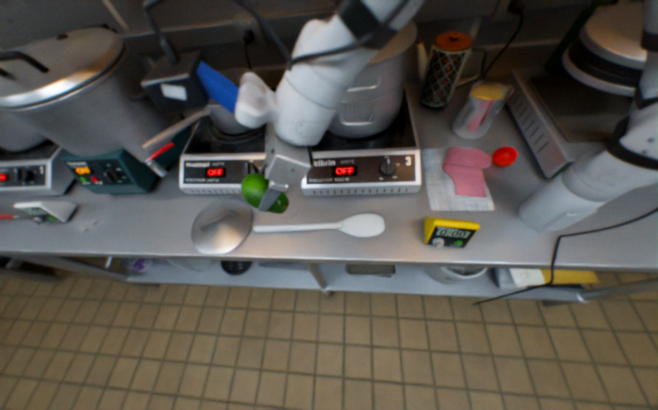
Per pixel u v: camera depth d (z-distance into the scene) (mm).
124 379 1310
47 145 811
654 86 333
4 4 776
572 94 645
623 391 1041
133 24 804
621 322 1164
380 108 564
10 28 840
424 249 571
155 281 1327
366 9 177
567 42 635
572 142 564
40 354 1436
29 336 1502
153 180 772
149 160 674
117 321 1480
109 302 1550
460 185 640
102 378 1327
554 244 539
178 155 809
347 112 569
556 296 1050
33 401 1311
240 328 1369
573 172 439
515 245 549
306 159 285
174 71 213
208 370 1282
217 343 1344
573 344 1145
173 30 788
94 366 1364
